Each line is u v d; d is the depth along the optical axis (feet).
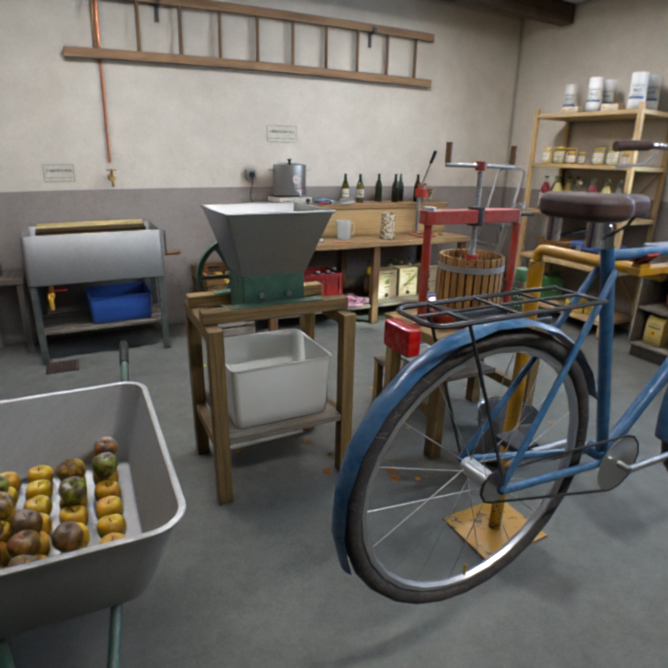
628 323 13.718
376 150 14.732
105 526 4.126
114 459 4.775
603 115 12.272
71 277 10.490
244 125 12.852
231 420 6.755
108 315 11.304
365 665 4.474
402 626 4.878
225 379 6.030
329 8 12.852
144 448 4.788
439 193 16.188
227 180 13.101
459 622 4.925
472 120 15.892
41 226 11.057
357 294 14.921
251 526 6.212
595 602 5.146
